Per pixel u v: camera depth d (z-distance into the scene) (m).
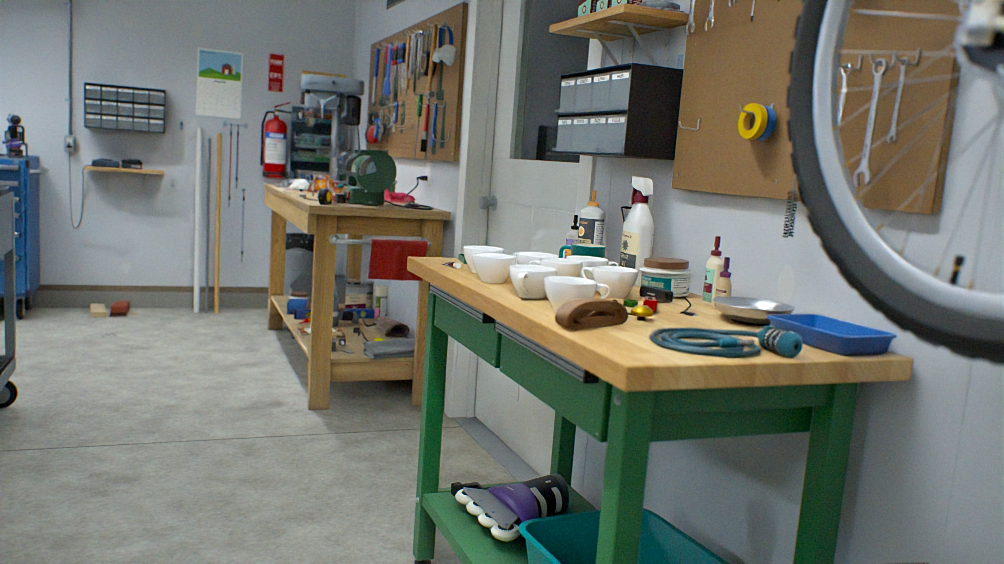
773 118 1.685
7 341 3.377
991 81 0.833
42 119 5.186
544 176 3.057
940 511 1.363
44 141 5.209
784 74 1.690
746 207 1.835
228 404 3.652
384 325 4.279
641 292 1.829
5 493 2.604
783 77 1.693
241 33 5.528
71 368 4.026
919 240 1.411
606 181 2.422
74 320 5.050
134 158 5.412
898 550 1.440
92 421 3.310
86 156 5.308
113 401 3.577
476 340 1.896
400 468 3.055
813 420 1.475
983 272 1.298
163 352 4.453
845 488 1.556
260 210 5.752
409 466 3.081
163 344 4.626
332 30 5.739
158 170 5.381
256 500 2.689
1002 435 1.266
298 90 5.719
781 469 1.718
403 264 3.565
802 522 1.497
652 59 2.127
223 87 5.538
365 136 4.931
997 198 1.278
